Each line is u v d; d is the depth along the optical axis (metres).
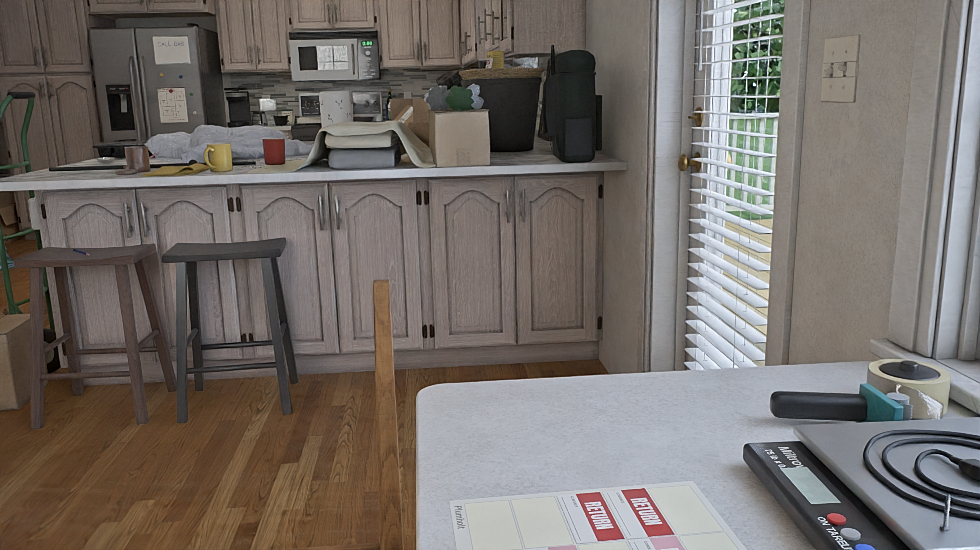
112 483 2.540
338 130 2.872
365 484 2.492
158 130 6.628
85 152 6.804
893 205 1.301
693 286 2.633
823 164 1.520
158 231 3.209
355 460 2.656
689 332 2.693
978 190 1.149
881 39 1.314
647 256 2.700
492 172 2.912
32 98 3.614
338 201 3.234
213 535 2.225
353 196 3.235
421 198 3.281
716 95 2.257
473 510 0.868
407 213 3.269
